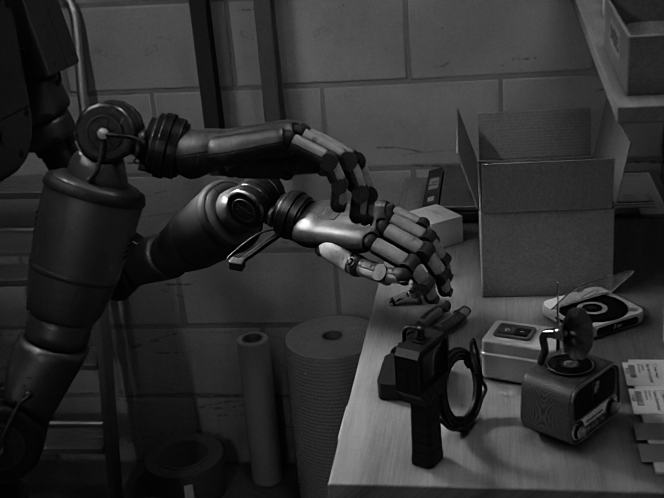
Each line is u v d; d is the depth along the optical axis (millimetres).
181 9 2674
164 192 2865
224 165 1461
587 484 1435
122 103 1472
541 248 1963
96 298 1473
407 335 1866
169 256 2071
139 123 1474
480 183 2259
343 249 1809
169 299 2985
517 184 1910
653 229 2267
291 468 3108
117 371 3099
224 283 2941
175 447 3068
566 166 1883
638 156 2643
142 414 3140
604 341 1811
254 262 2904
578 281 1979
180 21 2685
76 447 2860
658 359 1740
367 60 2651
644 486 1423
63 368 1493
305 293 2916
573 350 1484
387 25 2613
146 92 2769
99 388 3129
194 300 2974
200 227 1961
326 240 1826
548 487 1435
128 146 1435
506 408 1631
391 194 2774
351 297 2901
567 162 1878
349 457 1537
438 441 1499
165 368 3070
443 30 2597
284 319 2955
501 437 1557
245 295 2945
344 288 2894
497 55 2601
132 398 3125
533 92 2622
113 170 1445
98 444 2860
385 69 2653
